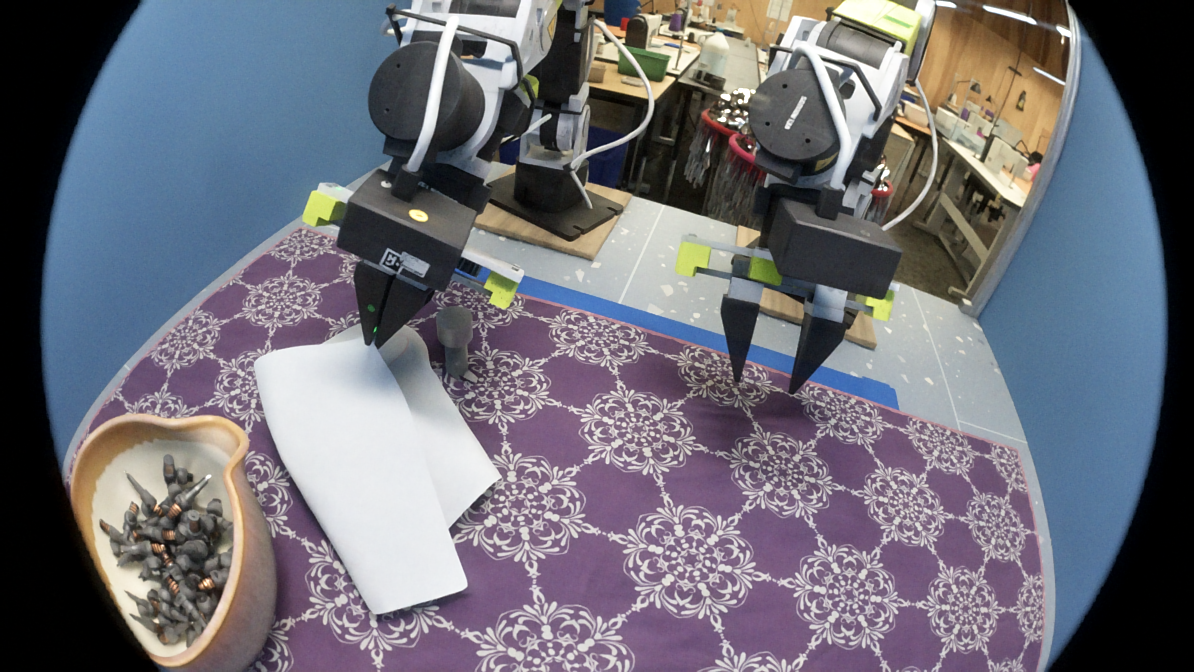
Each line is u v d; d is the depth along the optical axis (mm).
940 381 541
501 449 385
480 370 445
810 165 266
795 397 481
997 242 2351
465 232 256
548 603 295
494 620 280
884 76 256
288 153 534
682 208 2820
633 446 408
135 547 189
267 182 515
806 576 331
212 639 145
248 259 512
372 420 315
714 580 323
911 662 270
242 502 214
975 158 2798
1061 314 459
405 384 357
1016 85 5638
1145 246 266
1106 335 353
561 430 409
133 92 261
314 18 473
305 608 253
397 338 410
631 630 288
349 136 641
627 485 378
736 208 1809
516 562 315
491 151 319
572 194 664
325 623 249
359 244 238
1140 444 231
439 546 278
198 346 395
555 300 541
